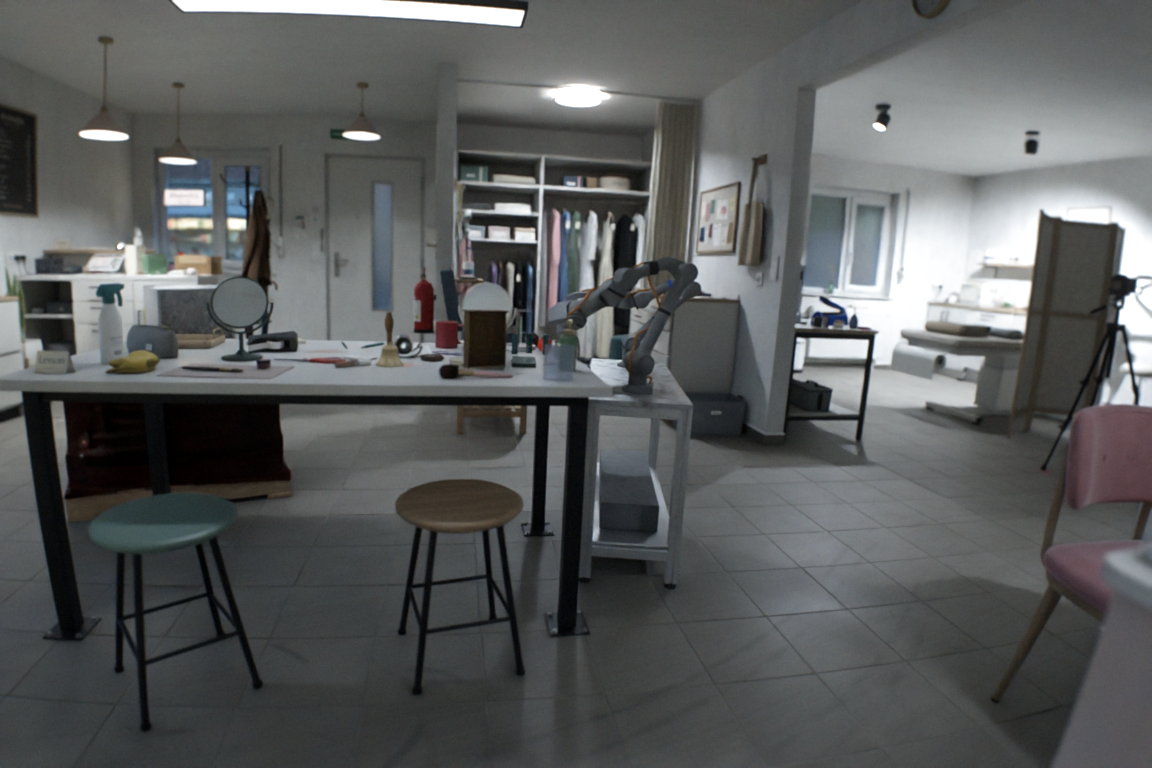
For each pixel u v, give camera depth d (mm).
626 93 4896
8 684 1346
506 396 1601
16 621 1612
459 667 1623
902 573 2224
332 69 4468
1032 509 2881
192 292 3850
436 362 1918
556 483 3059
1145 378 5125
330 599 1919
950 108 4535
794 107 3555
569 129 6330
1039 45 3064
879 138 5806
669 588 2081
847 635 1821
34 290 4333
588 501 2052
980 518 2765
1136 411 1336
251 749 1273
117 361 1534
